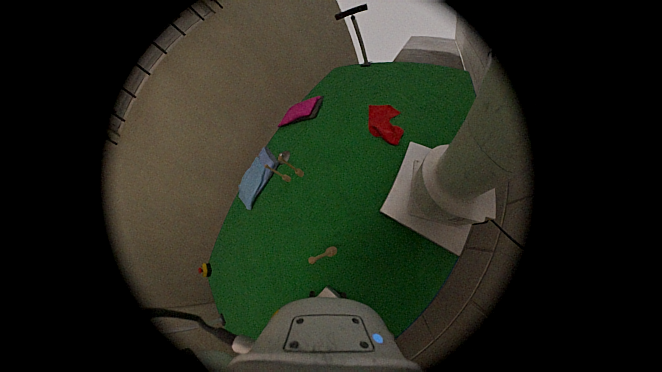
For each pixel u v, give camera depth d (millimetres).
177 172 416
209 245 706
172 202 427
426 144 228
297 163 418
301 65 649
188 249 563
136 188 231
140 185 250
